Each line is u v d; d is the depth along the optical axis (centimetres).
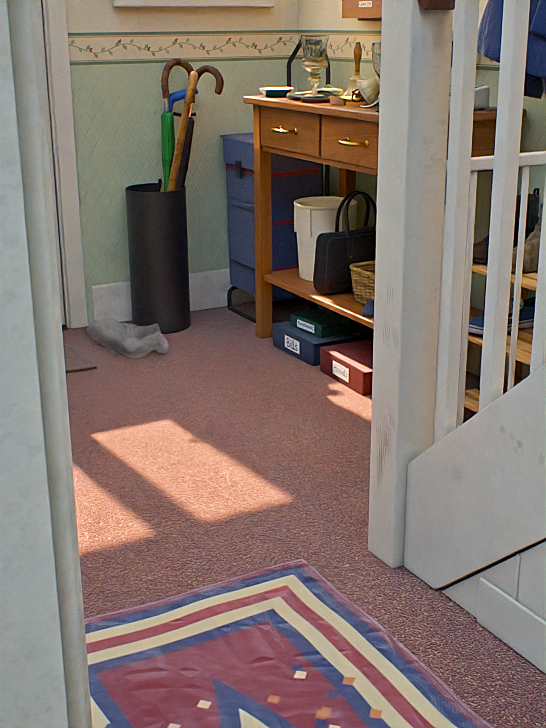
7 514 38.4
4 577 39.1
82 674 42.9
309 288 311.6
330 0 337.2
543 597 161.4
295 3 355.0
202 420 267.5
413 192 171.7
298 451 247.9
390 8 166.4
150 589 188.3
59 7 315.1
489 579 173.1
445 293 170.4
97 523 213.1
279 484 230.4
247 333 341.5
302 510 218.1
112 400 282.1
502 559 170.2
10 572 39.2
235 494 225.7
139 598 185.4
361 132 265.0
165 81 330.7
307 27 352.4
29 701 41.2
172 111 344.1
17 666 40.5
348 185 334.6
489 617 173.5
